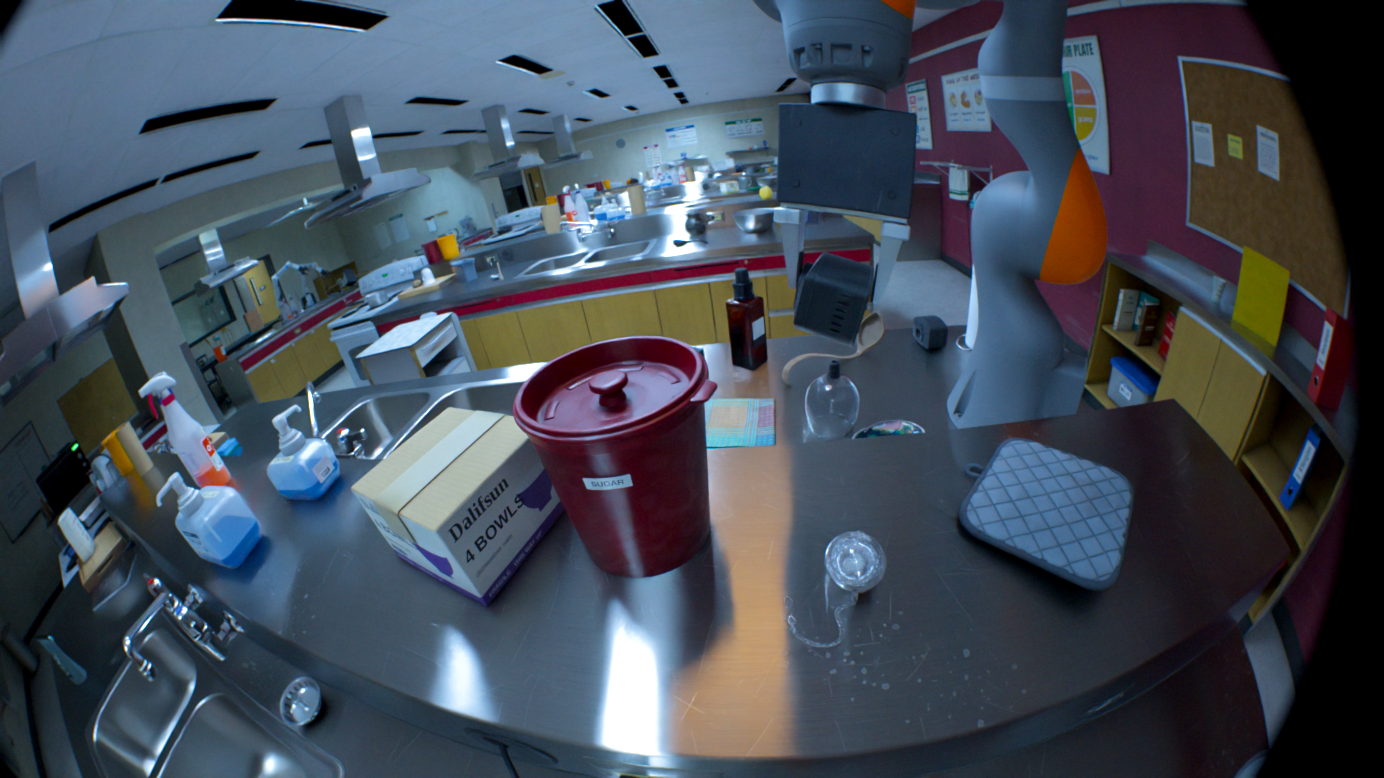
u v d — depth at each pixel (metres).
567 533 0.458
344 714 0.402
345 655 0.340
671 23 3.095
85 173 0.867
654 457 0.312
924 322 0.884
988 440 0.419
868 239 1.941
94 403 2.574
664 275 2.286
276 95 1.876
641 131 10.172
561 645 0.338
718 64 5.100
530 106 5.753
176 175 1.948
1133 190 1.169
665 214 2.686
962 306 3.071
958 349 0.868
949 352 0.867
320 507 0.581
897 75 0.226
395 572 0.441
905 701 0.226
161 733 0.383
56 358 0.886
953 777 0.234
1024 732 0.190
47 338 0.623
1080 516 0.264
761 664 0.288
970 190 3.195
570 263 2.849
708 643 0.315
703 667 0.298
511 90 4.449
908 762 0.219
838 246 2.031
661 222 2.719
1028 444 0.375
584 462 0.309
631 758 0.255
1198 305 0.700
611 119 9.686
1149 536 0.217
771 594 0.342
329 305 4.990
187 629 0.359
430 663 0.332
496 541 0.395
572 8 2.382
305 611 0.394
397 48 2.132
